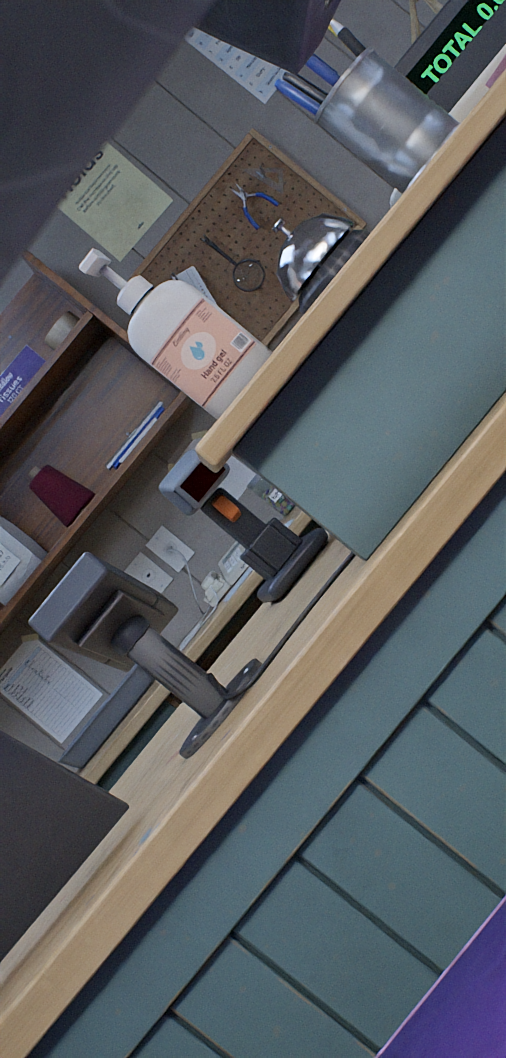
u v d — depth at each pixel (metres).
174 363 1.033
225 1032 1.009
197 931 0.998
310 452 1.016
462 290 1.017
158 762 1.334
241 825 0.998
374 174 3.382
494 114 0.976
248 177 3.348
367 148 1.043
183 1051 1.008
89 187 3.359
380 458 1.017
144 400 3.367
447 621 1.001
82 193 3.358
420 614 1.000
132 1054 1.007
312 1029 1.011
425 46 1.248
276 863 0.999
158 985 0.998
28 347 3.176
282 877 1.009
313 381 1.015
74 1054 0.997
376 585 0.978
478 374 1.019
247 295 3.352
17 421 3.220
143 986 0.998
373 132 1.030
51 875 1.119
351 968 1.011
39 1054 0.996
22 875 1.110
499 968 0.732
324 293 0.975
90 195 3.359
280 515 3.388
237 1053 1.010
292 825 0.999
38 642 3.372
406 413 1.017
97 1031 0.997
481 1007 0.717
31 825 1.095
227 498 1.449
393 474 1.018
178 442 3.377
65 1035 0.996
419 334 1.017
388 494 1.018
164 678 1.131
